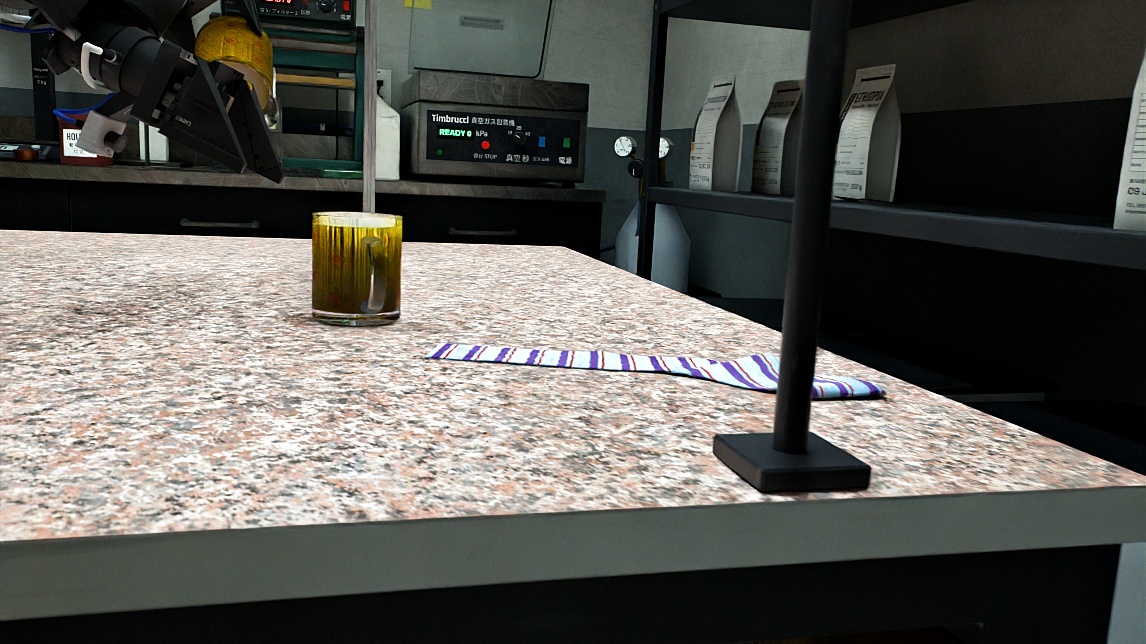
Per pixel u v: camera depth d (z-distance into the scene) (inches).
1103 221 39.10
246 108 34.28
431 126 81.18
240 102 34.28
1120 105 46.07
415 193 79.80
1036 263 51.19
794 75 76.69
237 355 26.55
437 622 16.02
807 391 18.06
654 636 17.17
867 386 25.20
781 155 64.16
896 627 18.55
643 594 16.96
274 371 24.84
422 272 48.17
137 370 24.20
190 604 14.50
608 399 23.67
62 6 30.27
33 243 52.04
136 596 14.26
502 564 15.72
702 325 35.96
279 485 16.40
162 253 50.54
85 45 29.72
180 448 18.14
